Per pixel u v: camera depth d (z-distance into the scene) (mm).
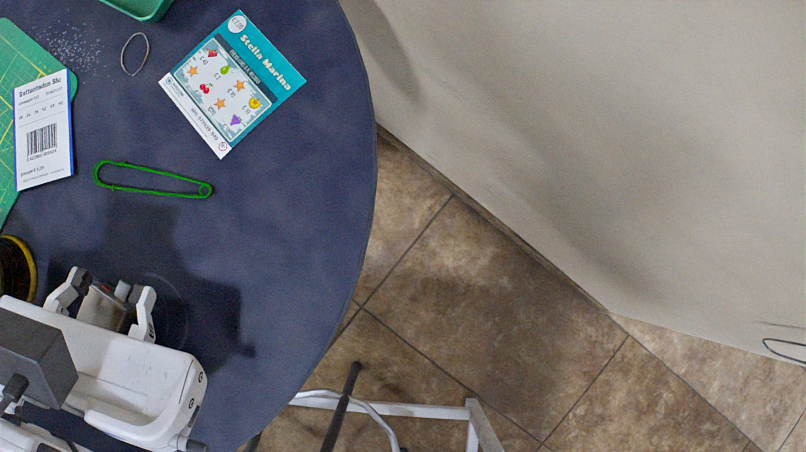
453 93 739
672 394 1444
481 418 1228
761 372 1452
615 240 790
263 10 473
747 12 235
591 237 876
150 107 468
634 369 1445
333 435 977
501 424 1431
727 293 608
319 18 474
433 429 1427
